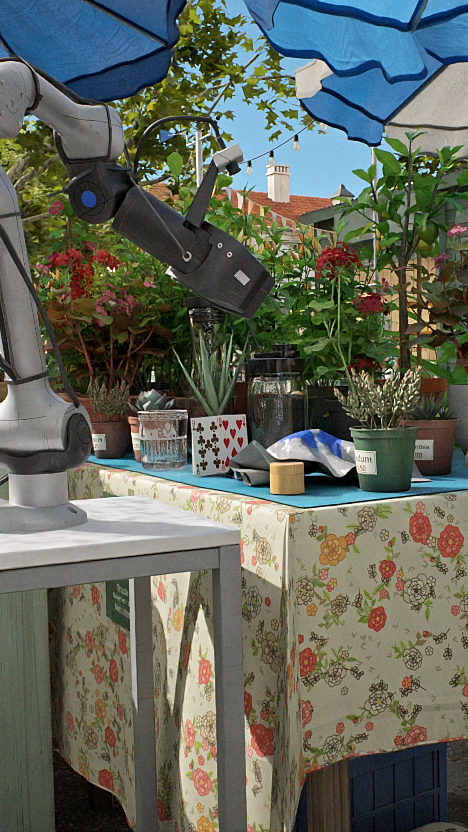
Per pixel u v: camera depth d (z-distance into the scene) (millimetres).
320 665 1066
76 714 1640
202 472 1415
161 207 1170
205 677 1175
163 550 949
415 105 3735
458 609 1148
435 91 3661
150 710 1267
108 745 1561
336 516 1081
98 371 1994
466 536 1171
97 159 1148
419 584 1132
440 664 1134
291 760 1029
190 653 1220
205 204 1153
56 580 906
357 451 1207
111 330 1877
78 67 3687
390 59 1816
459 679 1142
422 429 1347
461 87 3638
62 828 1856
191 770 1178
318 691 1065
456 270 1582
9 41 3666
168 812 1290
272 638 1076
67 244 2593
